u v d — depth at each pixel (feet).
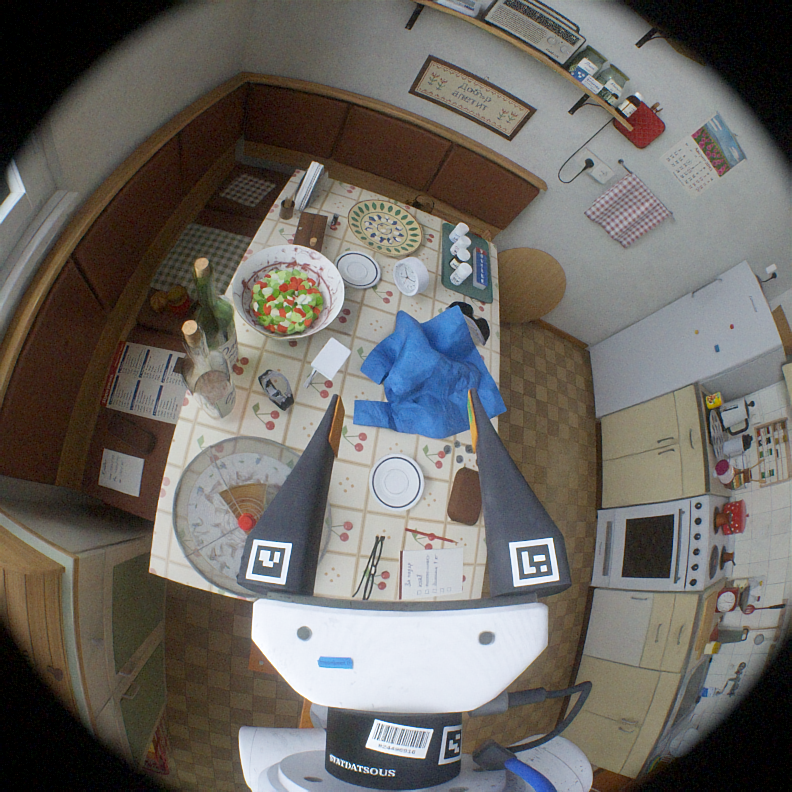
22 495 1.337
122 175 1.553
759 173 1.838
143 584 2.187
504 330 6.533
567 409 6.633
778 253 2.752
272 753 1.021
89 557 1.261
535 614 0.310
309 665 0.285
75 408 2.059
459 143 3.423
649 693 2.915
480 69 2.428
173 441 1.760
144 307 2.731
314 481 0.494
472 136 3.386
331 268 2.227
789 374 2.877
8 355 0.982
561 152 3.269
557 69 1.831
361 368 2.340
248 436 1.945
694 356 4.512
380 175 3.971
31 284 1.121
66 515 1.677
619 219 3.824
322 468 0.518
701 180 2.631
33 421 1.336
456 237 3.058
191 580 1.554
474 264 3.103
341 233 2.673
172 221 2.953
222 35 1.553
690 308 4.662
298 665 0.285
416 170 3.826
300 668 0.282
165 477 1.678
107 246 1.794
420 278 2.479
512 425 5.910
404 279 2.635
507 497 0.442
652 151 2.672
